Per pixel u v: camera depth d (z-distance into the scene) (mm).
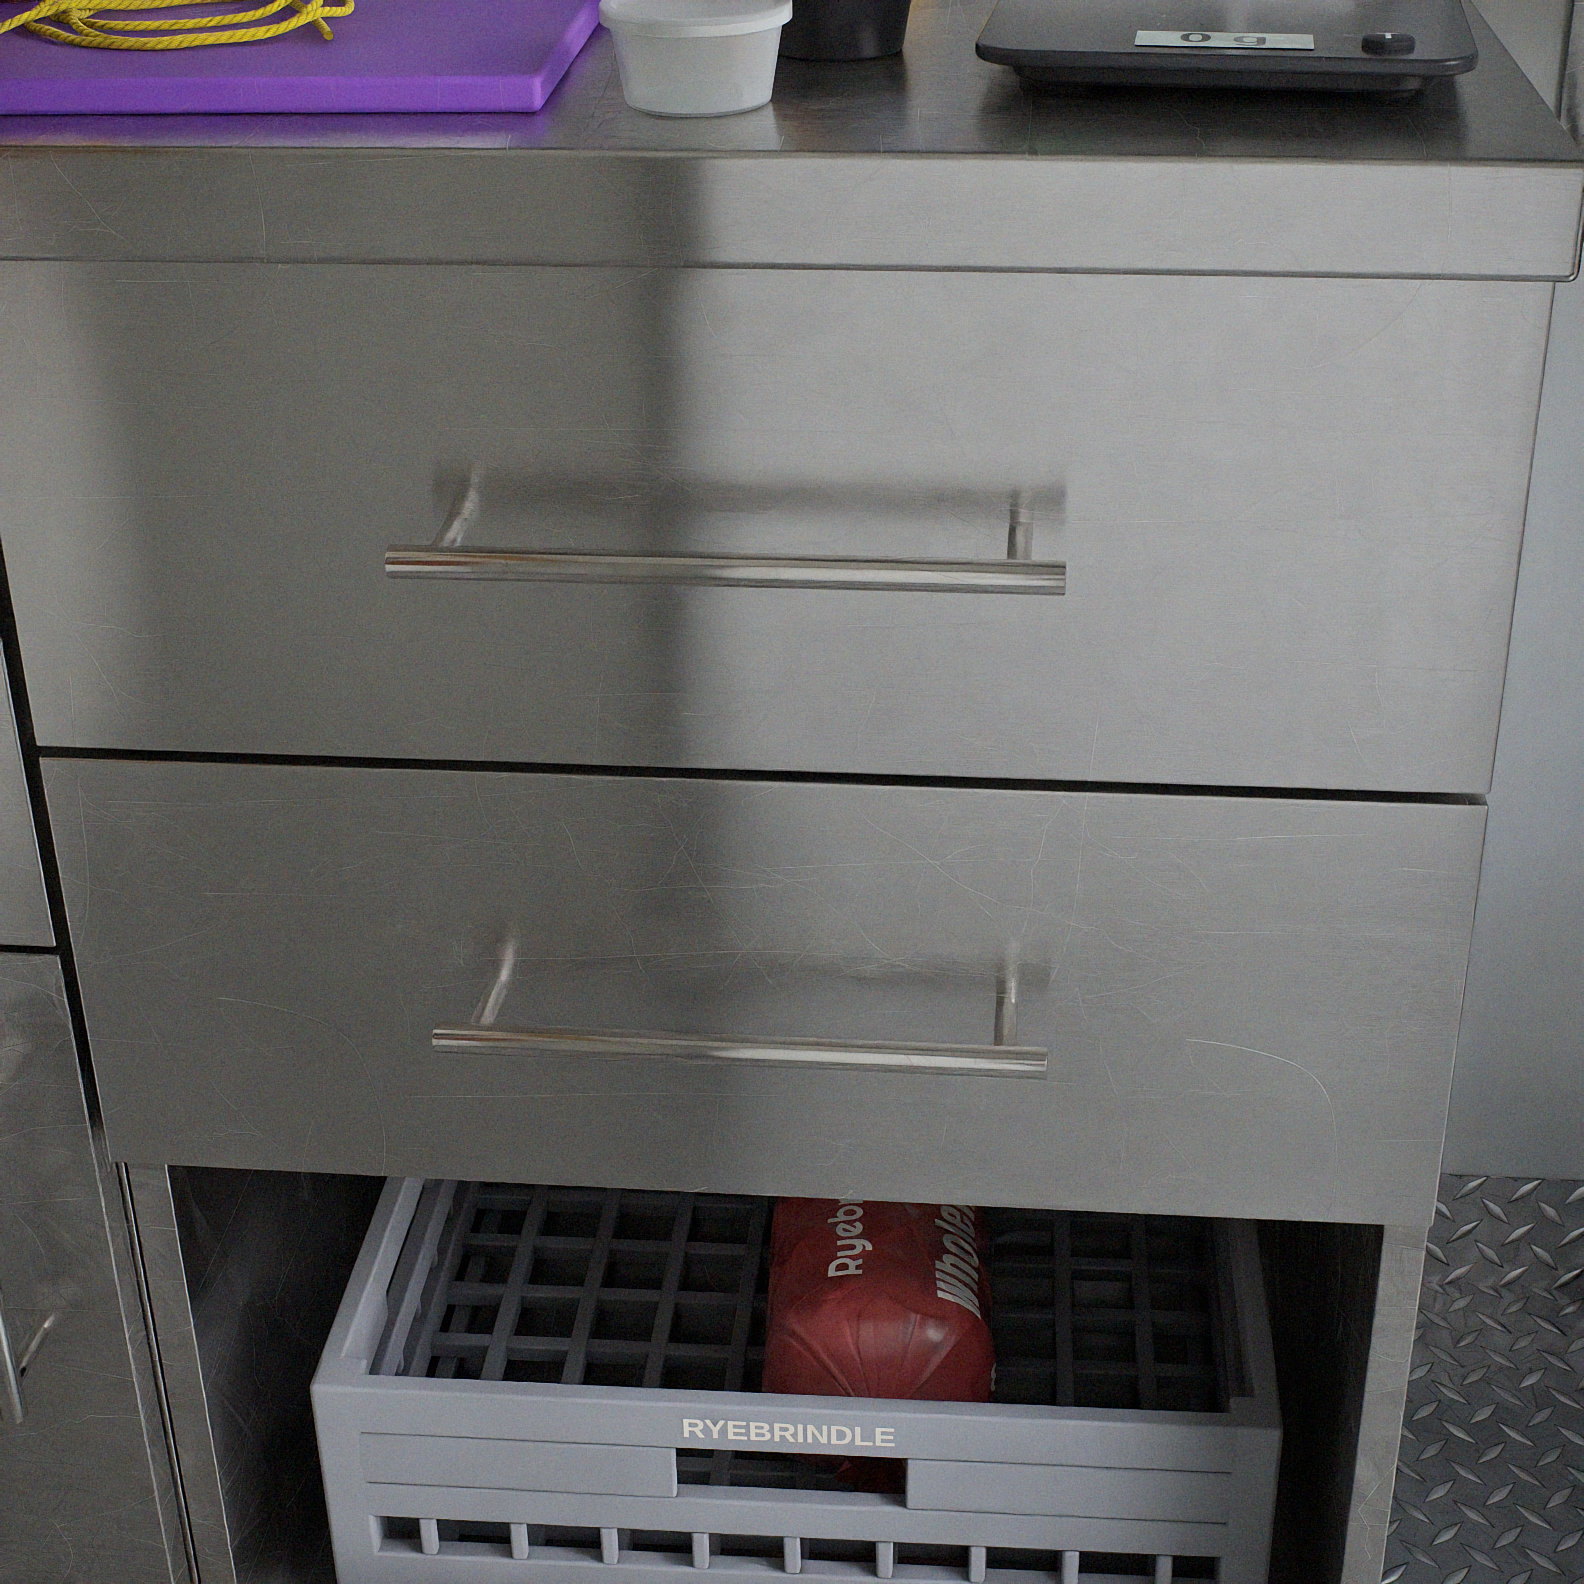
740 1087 996
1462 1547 1477
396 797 949
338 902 974
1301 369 837
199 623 923
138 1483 1132
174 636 927
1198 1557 1249
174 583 916
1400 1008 949
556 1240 1480
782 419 863
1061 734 909
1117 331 837
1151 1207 1003
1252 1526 1184
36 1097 1034
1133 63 838
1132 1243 1469
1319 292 824
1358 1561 1110
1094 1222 1491
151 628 926
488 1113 1014
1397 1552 1474
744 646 905
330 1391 1192
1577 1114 1619
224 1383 1160
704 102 861
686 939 966
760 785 931
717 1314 1432
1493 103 844
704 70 906
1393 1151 979
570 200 811
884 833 935
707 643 906
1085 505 867
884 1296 1254
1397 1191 988
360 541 901
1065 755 913
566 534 892
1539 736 1497
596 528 889
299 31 919
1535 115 828
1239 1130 982
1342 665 885
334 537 901
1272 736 901
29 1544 1158
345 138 823
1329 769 905
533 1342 1400
